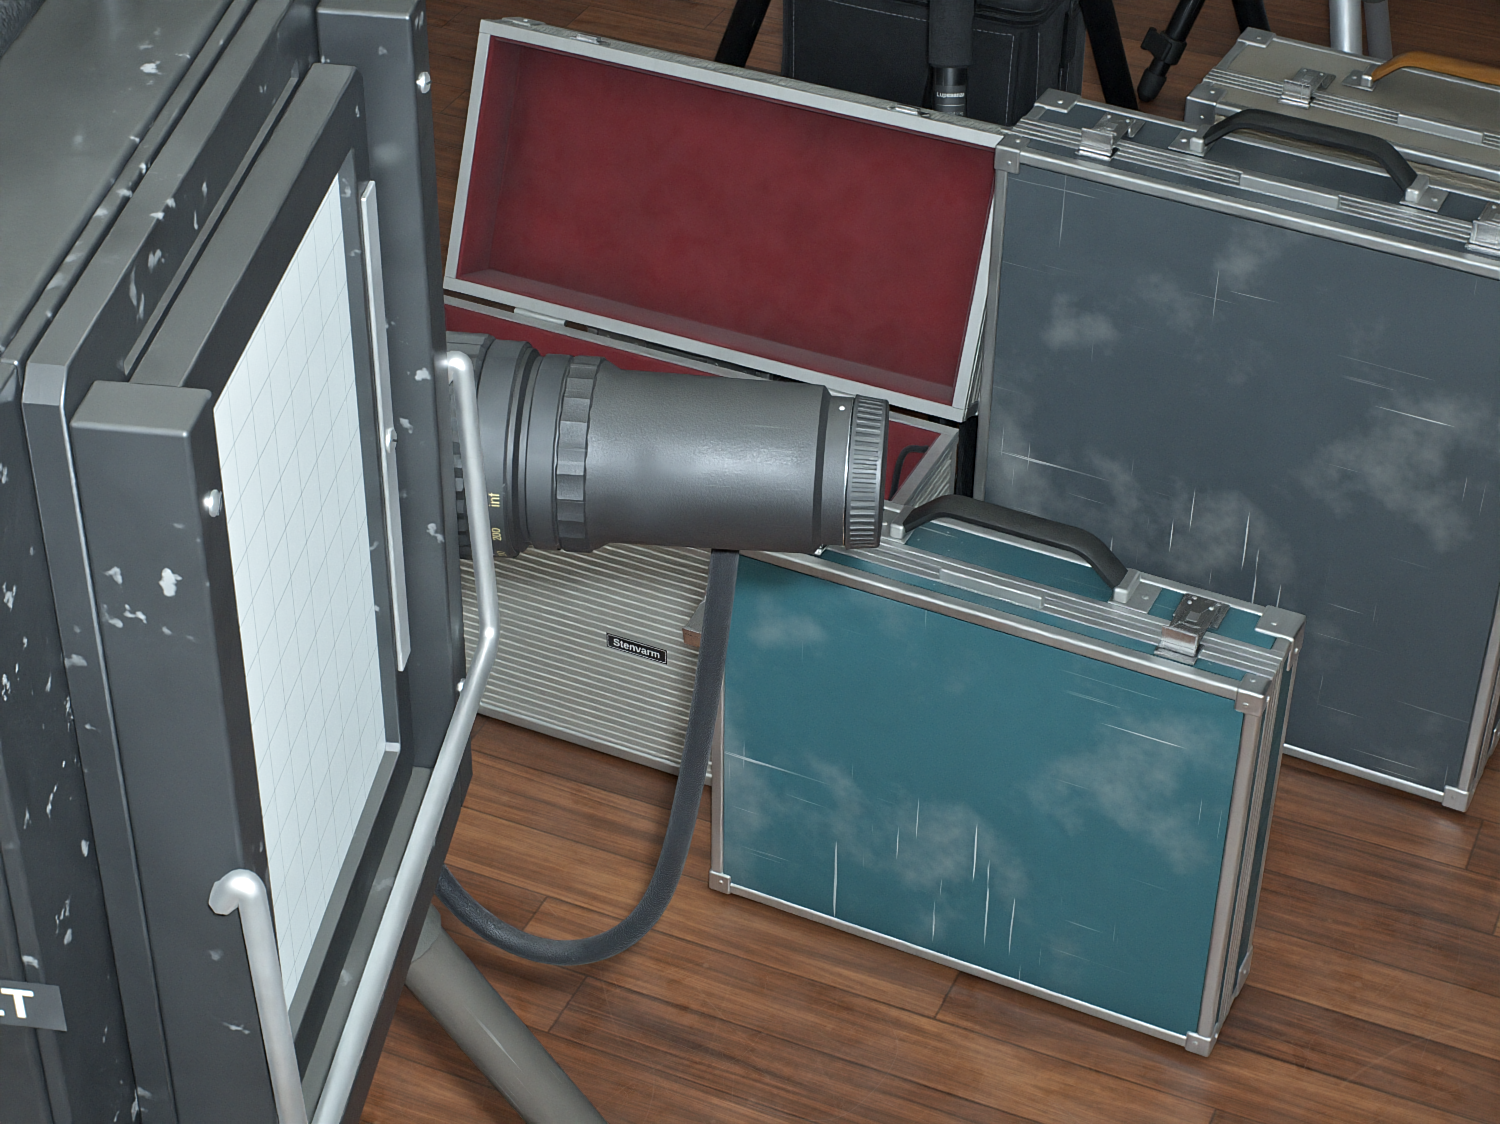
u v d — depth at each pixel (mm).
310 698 652
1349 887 2319
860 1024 2186
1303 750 2430
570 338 2500
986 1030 2183
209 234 566
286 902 647
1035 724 2050
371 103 638
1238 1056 2165
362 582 691
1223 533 2346
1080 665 2002
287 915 649
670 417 1076
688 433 1073
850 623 2076
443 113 3383
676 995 2208
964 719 2078
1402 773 2395
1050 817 2093
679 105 2493
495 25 2484
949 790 2123
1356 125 2582
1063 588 2043
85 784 544
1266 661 1977
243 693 540
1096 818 2074
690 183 2504
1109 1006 2172
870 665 2090
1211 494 2330
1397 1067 2159
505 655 2419
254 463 589
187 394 501
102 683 528
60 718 529
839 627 2083
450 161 3288
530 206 2568
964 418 2397
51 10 600
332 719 674
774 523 1079
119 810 546
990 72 2758
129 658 523
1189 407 2294
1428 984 2231
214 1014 577
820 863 2226
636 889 2304
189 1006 576
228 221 570
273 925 577
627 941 1312
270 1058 573
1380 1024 2195
